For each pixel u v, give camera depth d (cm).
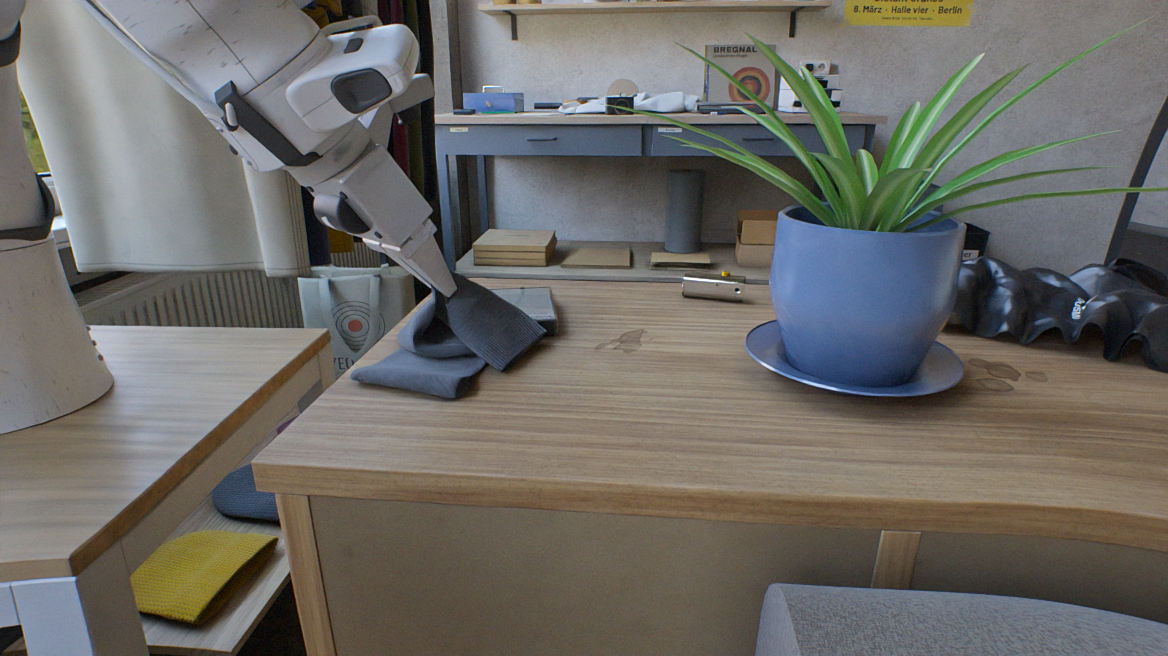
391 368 48.7
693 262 291.3
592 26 322.6
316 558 41.0
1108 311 53.4
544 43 327.6
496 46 330.5
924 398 46.6
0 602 38.6
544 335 58.3
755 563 37.6
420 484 38.3
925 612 29.5
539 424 43.2
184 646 99.8
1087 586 35.8
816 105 39.1
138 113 103.3
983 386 48.2
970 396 46.7
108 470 45.7
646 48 323.2
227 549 116.2
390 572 40.8
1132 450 39.6
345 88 37.5
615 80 329.5
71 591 38.1
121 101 102.9
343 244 126.0
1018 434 41.4
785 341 49.7
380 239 45.3
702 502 36.6
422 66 161.8
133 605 42.2
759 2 289.3
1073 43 301.9
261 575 115.1
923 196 275.3
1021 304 57.5
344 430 42.7
